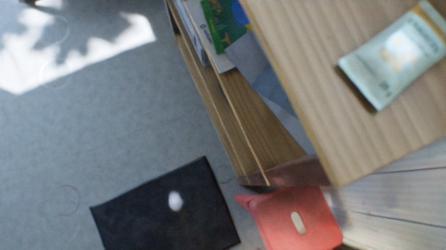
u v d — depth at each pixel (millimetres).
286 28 344
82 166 1549
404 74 317
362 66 325
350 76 326
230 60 753
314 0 351
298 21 346
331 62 336
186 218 1495
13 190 1518
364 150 317
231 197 1528
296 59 336
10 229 1479
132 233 1480
